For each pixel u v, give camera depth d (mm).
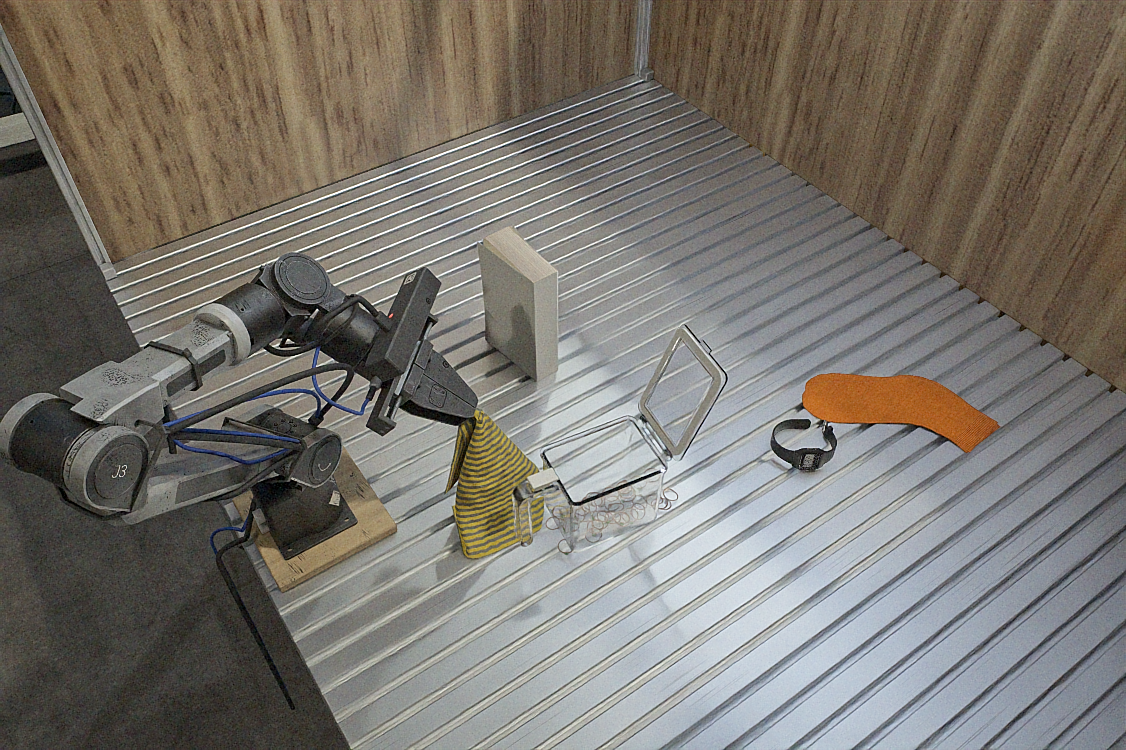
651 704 919
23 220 2687
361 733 900
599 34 1677
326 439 951
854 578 1017
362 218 1471
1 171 2860
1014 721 918
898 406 1185
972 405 1192
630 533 1059
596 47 1692
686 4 1604
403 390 906
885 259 1403
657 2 1667
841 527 1063
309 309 867
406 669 946
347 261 1397
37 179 2830
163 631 1784
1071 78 1091
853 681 935
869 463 1127
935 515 1089
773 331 1288
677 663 949
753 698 923
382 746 892
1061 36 1080
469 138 1630
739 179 1543
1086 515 1075
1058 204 1173
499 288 1173
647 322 1302
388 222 1463
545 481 969
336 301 882
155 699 1690
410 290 889
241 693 1697
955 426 1162
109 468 680
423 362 934
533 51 1614
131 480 706
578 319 1307
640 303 1329
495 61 1581
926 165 1320
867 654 955
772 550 1049
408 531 1062
